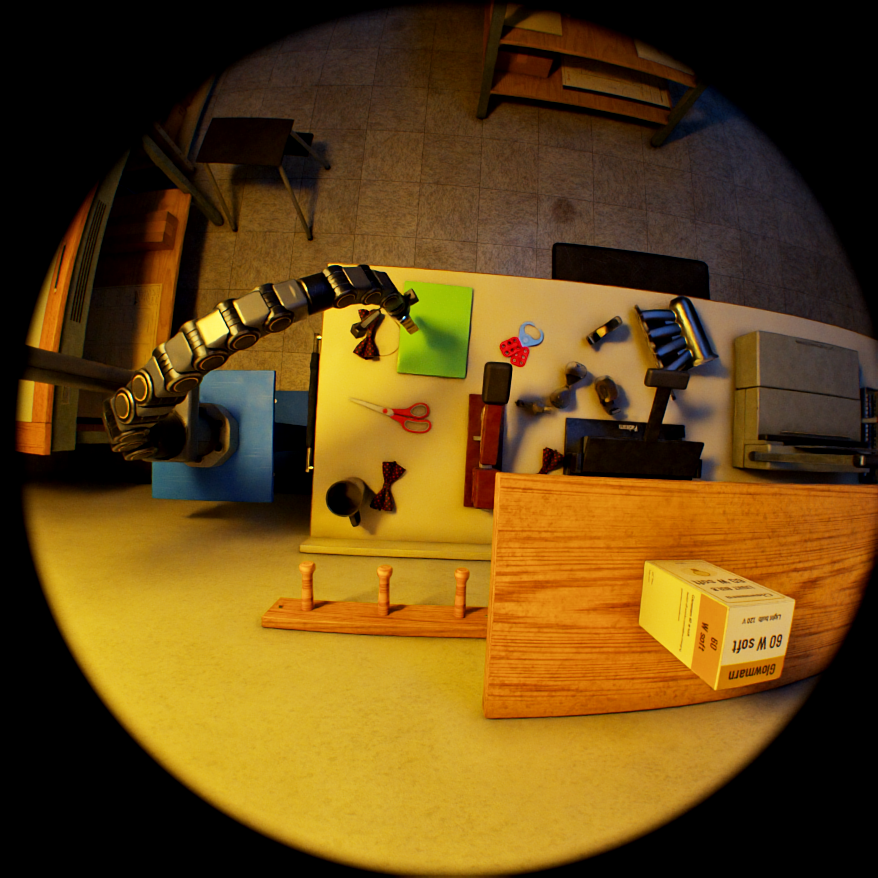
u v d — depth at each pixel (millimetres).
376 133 1841
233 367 1787
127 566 646
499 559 349
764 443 877
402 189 1846
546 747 313
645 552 358
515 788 266
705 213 1949
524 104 1891
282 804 230
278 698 356
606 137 1918
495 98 1882
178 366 501
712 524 363
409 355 934
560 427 966
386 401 939
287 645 460
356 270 601
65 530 788
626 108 1721
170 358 502
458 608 537
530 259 1882
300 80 1817
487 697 347
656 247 1926
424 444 944
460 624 518
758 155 1986
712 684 246
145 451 659
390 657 455
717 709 352
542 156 1893
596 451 869
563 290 970
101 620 438
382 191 1840
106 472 1739
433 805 247
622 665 356
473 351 954
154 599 533
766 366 905
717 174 1960
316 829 213
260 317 514
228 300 509
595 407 972
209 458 901
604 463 882
